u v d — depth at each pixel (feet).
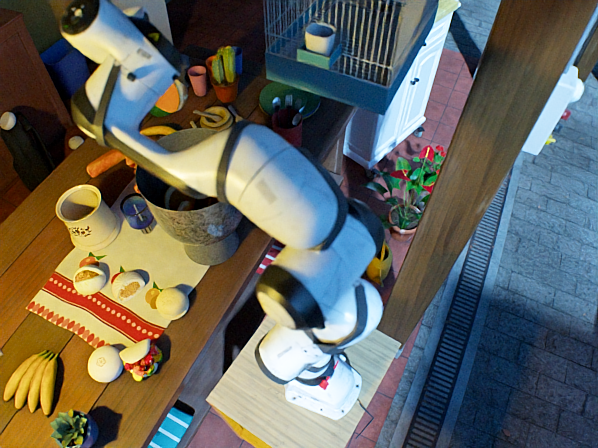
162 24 9.592
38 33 8.904
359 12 3.268
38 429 3.421
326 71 2.545
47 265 4.372
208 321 4.047
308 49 2.308
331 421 3.620
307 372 3.245
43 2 8.689
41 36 9.008
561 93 2.419
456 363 6.261
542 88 2.356
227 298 4.188
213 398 3.724
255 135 1.773
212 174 1.789
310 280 1.843
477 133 2.805
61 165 5.197
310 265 1.864
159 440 4.220
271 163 1.726
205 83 5.805
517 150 2.752
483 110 2.654
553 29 2.084
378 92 2.489
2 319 4.003
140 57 1.879
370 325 2.091
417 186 6.954
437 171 6.958
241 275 4.336
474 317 6.686
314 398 3.643
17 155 7.155
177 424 4.307
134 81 1.886
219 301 4.169
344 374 3.606
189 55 6.529
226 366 4.796
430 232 3.803
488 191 3.135
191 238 3.691
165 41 1.937
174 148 3.954
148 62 1.893
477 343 6.441
